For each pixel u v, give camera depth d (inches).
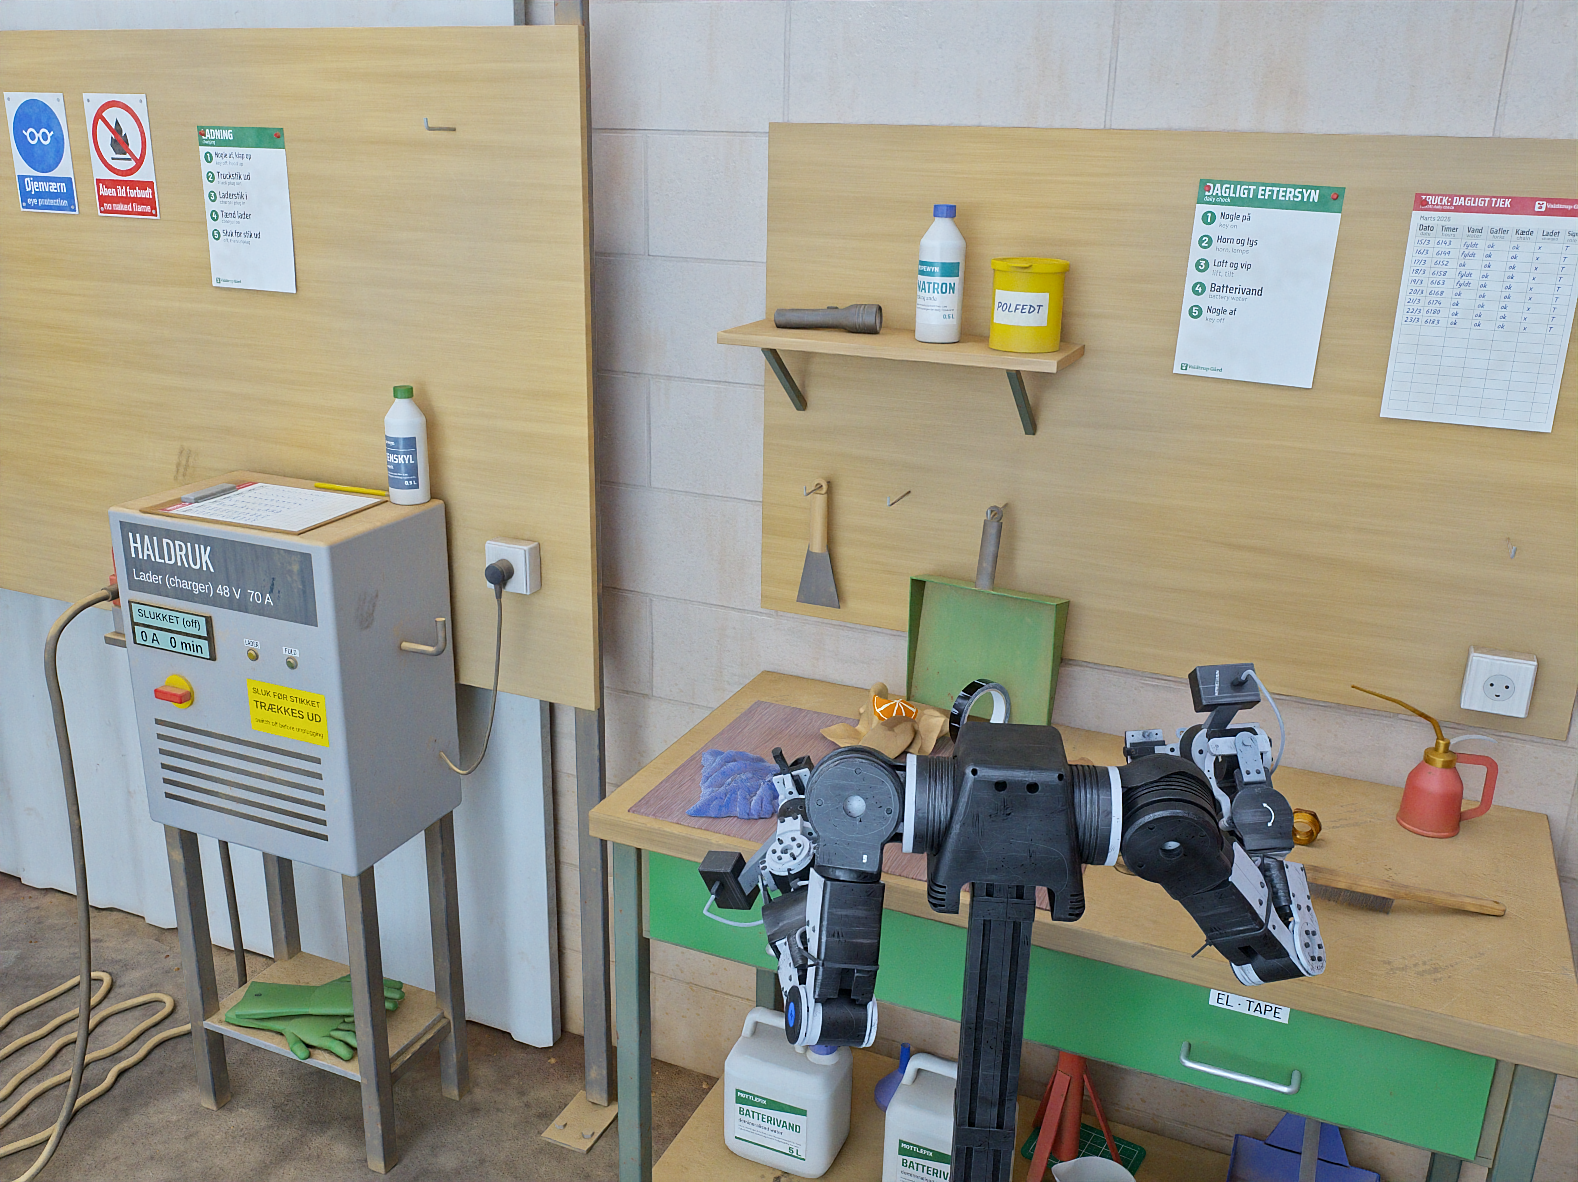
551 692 95.19
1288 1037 64.57
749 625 96.42
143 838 124.52
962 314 83.18
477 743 106.01
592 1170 99.56
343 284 92.48
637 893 78.30
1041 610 84.14
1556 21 67.91
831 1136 88.13
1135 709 86.76
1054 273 75.84
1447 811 74.93
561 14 81.44
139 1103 105.30
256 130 91.73
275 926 108.96
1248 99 74.40
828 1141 87.85
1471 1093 61.78
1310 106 73.30
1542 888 70.54
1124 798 53.88
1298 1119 86.65
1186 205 76.36
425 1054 101.44
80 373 104.81
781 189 85.55
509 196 85.45
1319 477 77.60
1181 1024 66.62
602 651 94.33
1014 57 78.63
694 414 93.45
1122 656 85.22
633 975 80.01
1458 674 77.58
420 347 91.40
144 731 94.27
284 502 90.64
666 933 78.01
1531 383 71.92
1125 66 76.41
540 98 82.70
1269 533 79.57
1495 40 69.15
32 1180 97.49
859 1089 97.18
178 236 97.09
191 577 88.18
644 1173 84.86
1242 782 58.32
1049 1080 97.08
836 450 89.04
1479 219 70.85
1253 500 79.40
